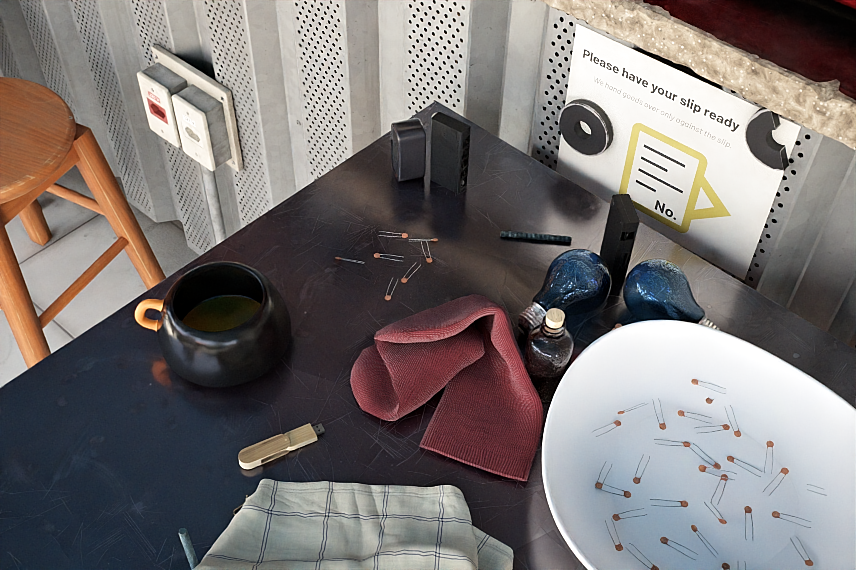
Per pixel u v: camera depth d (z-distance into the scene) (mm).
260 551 761
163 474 807
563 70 1015
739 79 829
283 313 871
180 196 1865
